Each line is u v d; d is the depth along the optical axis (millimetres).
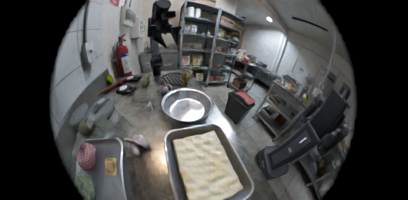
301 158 632
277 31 2184
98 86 286
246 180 125
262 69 2837
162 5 178
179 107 330
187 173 130
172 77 537
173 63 1520
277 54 2588
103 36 238
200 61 1922
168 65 1503
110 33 306
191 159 157
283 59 2461
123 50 460
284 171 539
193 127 214
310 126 329
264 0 874
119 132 192
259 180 144
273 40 2564
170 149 181
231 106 1410
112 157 125
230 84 2301
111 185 66
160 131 237
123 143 171
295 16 702
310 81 1561
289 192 376
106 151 127
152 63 452
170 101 327
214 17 1532
